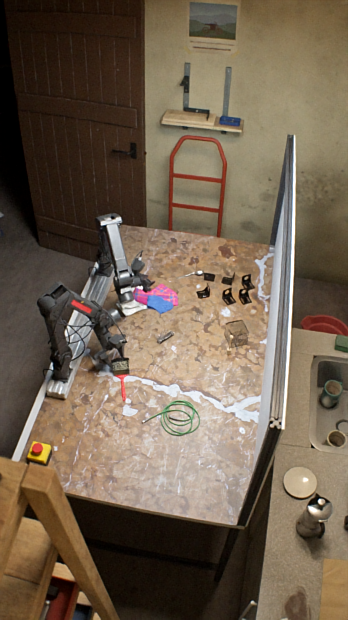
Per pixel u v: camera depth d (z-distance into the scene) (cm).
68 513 86.5
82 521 247.3
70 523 88.5
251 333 226.0
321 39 248.8
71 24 249.6
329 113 280.5
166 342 221.2
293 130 293.7
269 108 286.4
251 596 183.6
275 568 149.4
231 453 185.6
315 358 208.3
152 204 353.3
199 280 248.2
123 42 249.7
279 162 311.6
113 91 274.0
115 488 174.6
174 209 353.1
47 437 187.4
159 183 339.7
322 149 298.8
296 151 303.6
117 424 192.7
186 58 272.5
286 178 193.6
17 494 73.4
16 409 291.8
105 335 201.7
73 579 118.2
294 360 207.6
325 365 210.1
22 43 270.2
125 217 338.0
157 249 263.2
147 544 240.5
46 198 353.7
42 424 191.2
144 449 185.8
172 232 273.2
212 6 246.8
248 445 188.0
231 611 217.6
